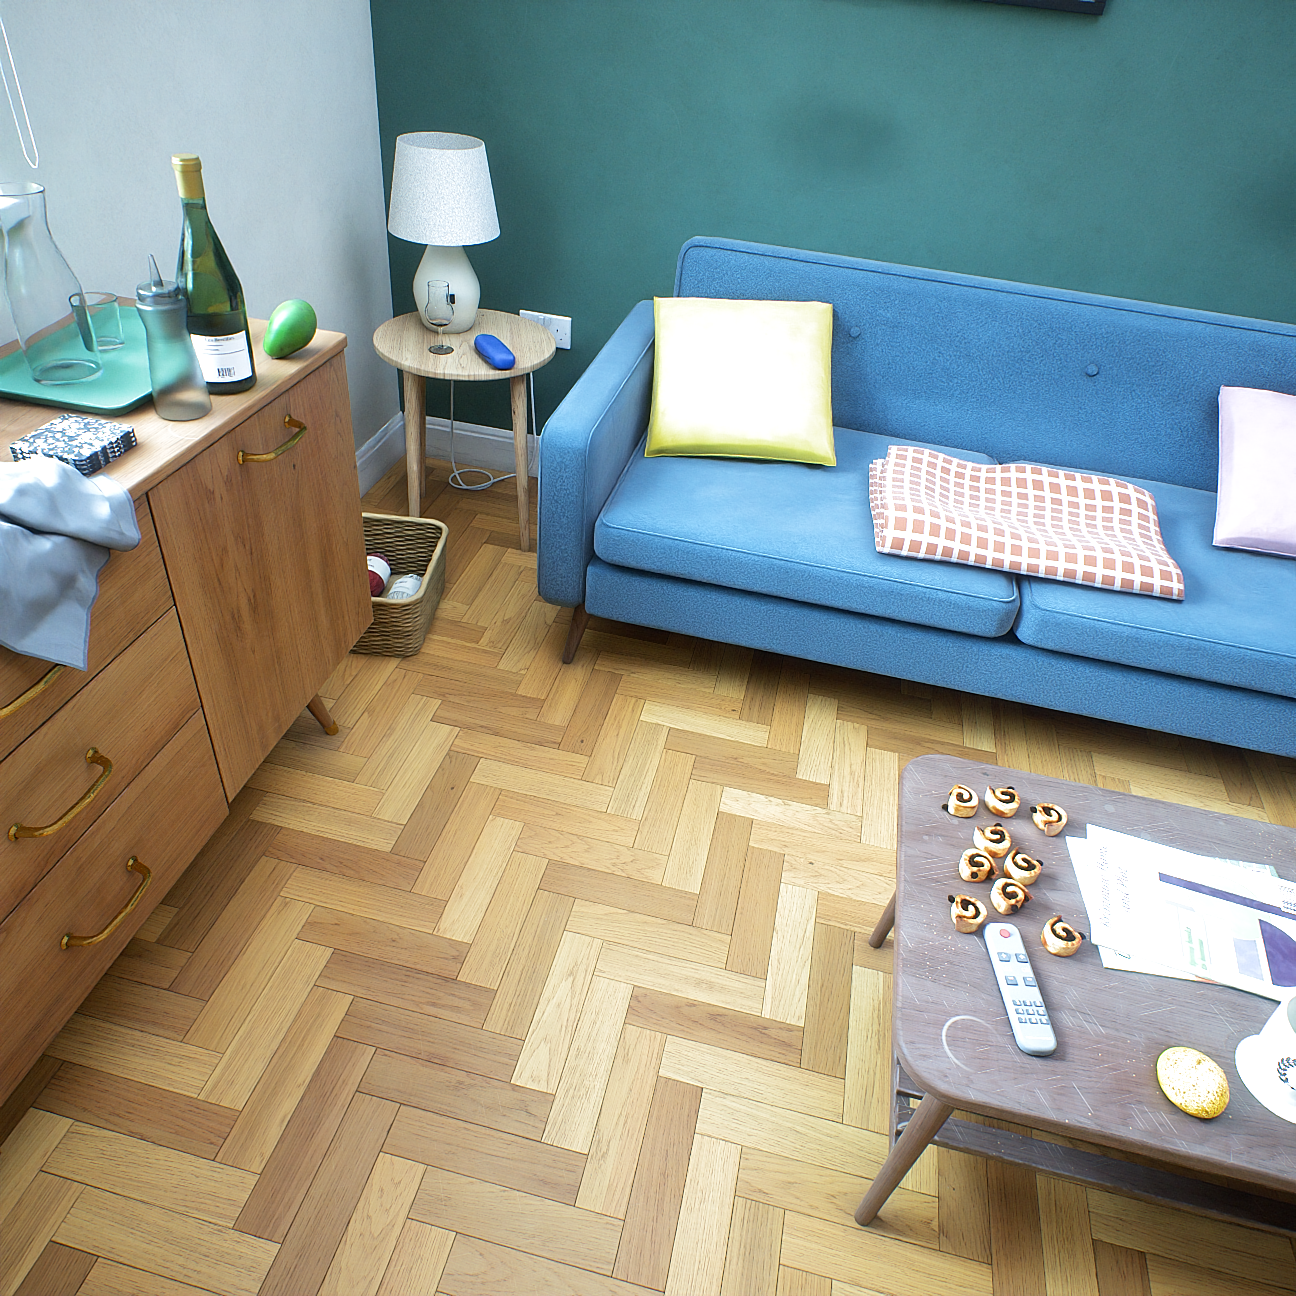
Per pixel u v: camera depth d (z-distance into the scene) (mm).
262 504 1436
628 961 1605
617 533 1905
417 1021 1489
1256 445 2009
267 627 1521
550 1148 1355
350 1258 1225
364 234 2468
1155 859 1308
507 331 2415
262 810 1795
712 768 1984
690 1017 1534
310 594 1639
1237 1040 1106
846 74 2141
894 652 1944
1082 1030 1100
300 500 1542
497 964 1580
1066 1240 1314
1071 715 2220
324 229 2277
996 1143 1241
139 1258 1204
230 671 1442
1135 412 2208
